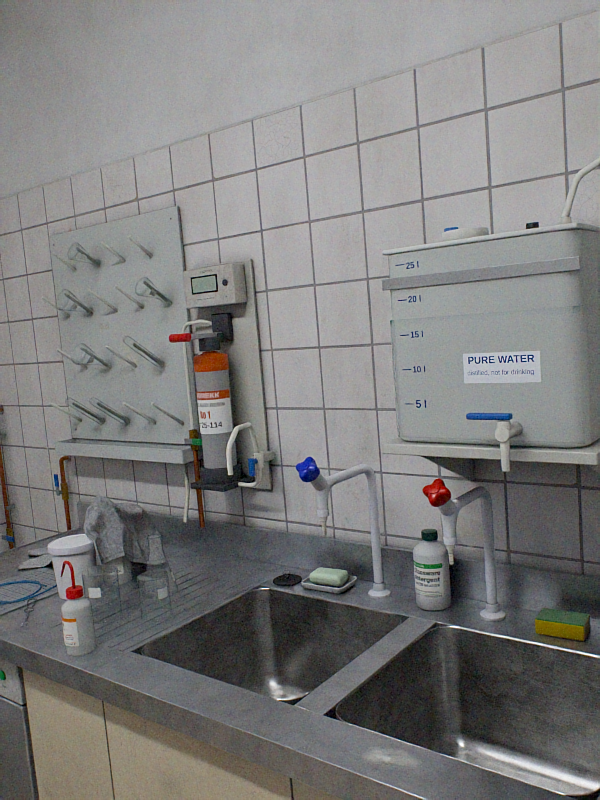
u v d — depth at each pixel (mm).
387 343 1630
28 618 1675
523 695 1371
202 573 1885
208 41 1836
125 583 1858
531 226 1308
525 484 1478
